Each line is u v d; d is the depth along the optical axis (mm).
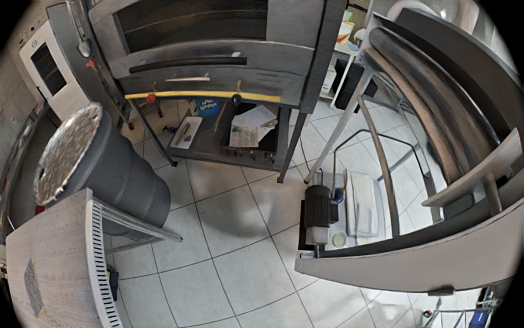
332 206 754
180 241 1047
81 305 159
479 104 65
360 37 1878
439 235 156
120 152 653
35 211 632
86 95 931
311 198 767
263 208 1212
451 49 103
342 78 1454
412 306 682
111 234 771
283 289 917
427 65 150
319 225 695
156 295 834
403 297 759
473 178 81
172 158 1419
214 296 880
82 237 258
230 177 1336
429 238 178
